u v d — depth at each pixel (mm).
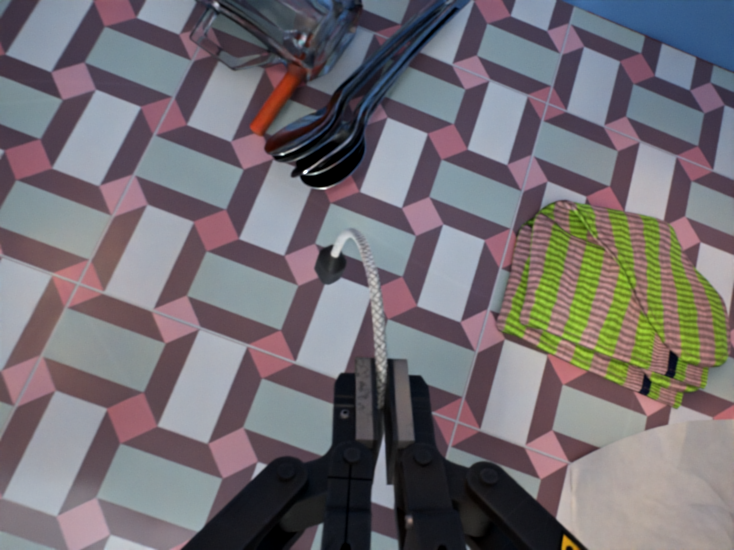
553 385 403
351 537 151
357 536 151
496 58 463
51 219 377
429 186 426
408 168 427
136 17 422
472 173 434
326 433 371
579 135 458
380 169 423
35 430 345
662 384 407
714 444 409
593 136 459
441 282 409
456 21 466
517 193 436
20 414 346
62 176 385
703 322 413
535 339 400
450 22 465
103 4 420
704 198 462
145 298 374
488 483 170
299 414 371
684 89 485
